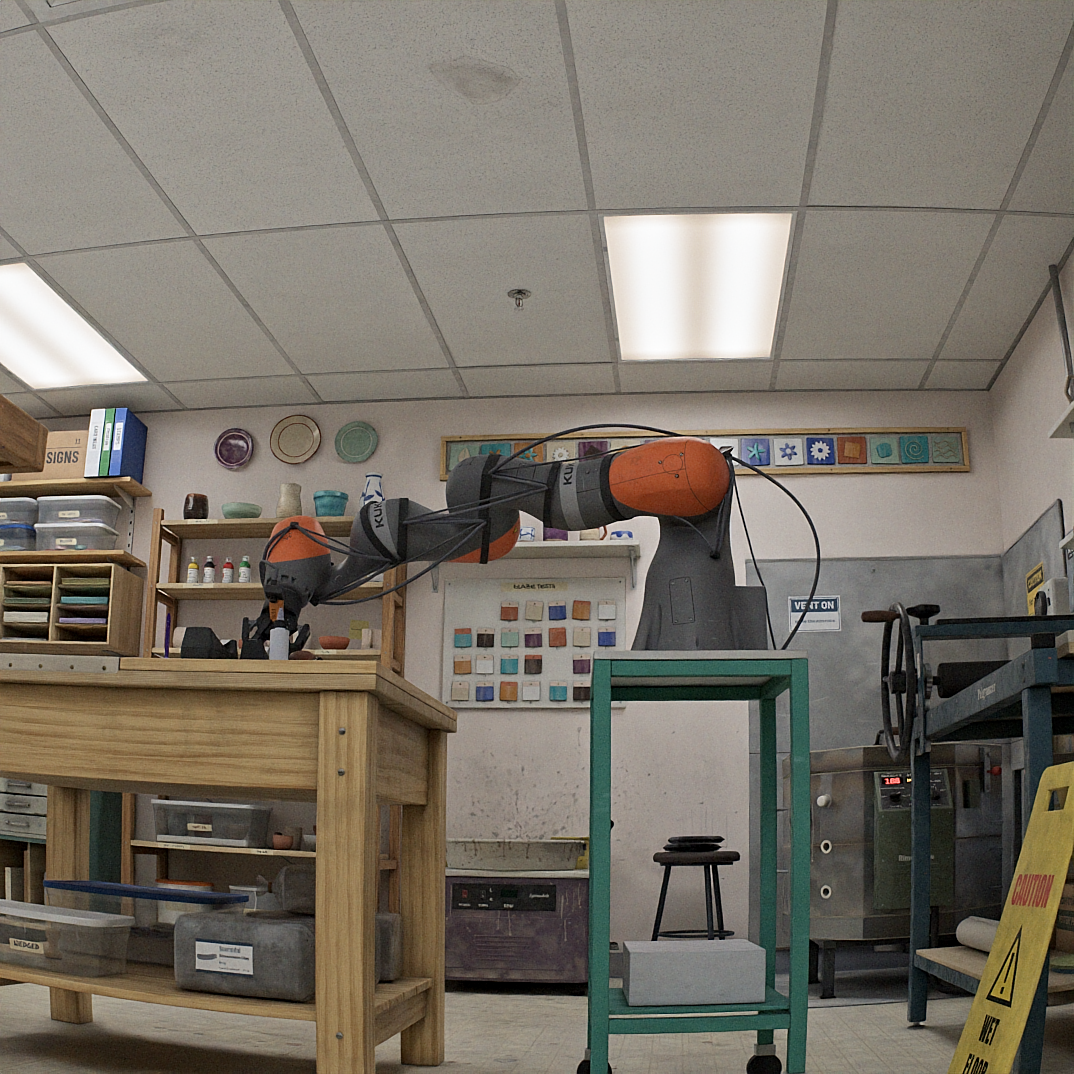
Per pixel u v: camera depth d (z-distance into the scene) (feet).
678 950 7.061
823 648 15.727
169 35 8.952
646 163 11.070
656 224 12.242
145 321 14.468
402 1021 7.831
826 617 15.818
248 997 6.943
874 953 14.727
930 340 14.819
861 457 16.285
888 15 8.658
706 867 14.113
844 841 12.287
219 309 14.200
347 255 12.921
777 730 15.536
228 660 7.040
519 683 16.043
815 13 8.717
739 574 16.141
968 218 11.756
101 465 16.509
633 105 10.128
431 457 16.980
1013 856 11.353
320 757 6.905
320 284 13.585
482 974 13.206
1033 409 14.209
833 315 14.227
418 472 16.947
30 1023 8.456
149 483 17.349
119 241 12.421
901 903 11.573
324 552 8.588
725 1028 6.660
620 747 15.756
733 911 15.082
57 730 7.195
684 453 7.734
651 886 15.274
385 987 7.934
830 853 12.393
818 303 13.924
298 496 16.514
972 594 15.677
